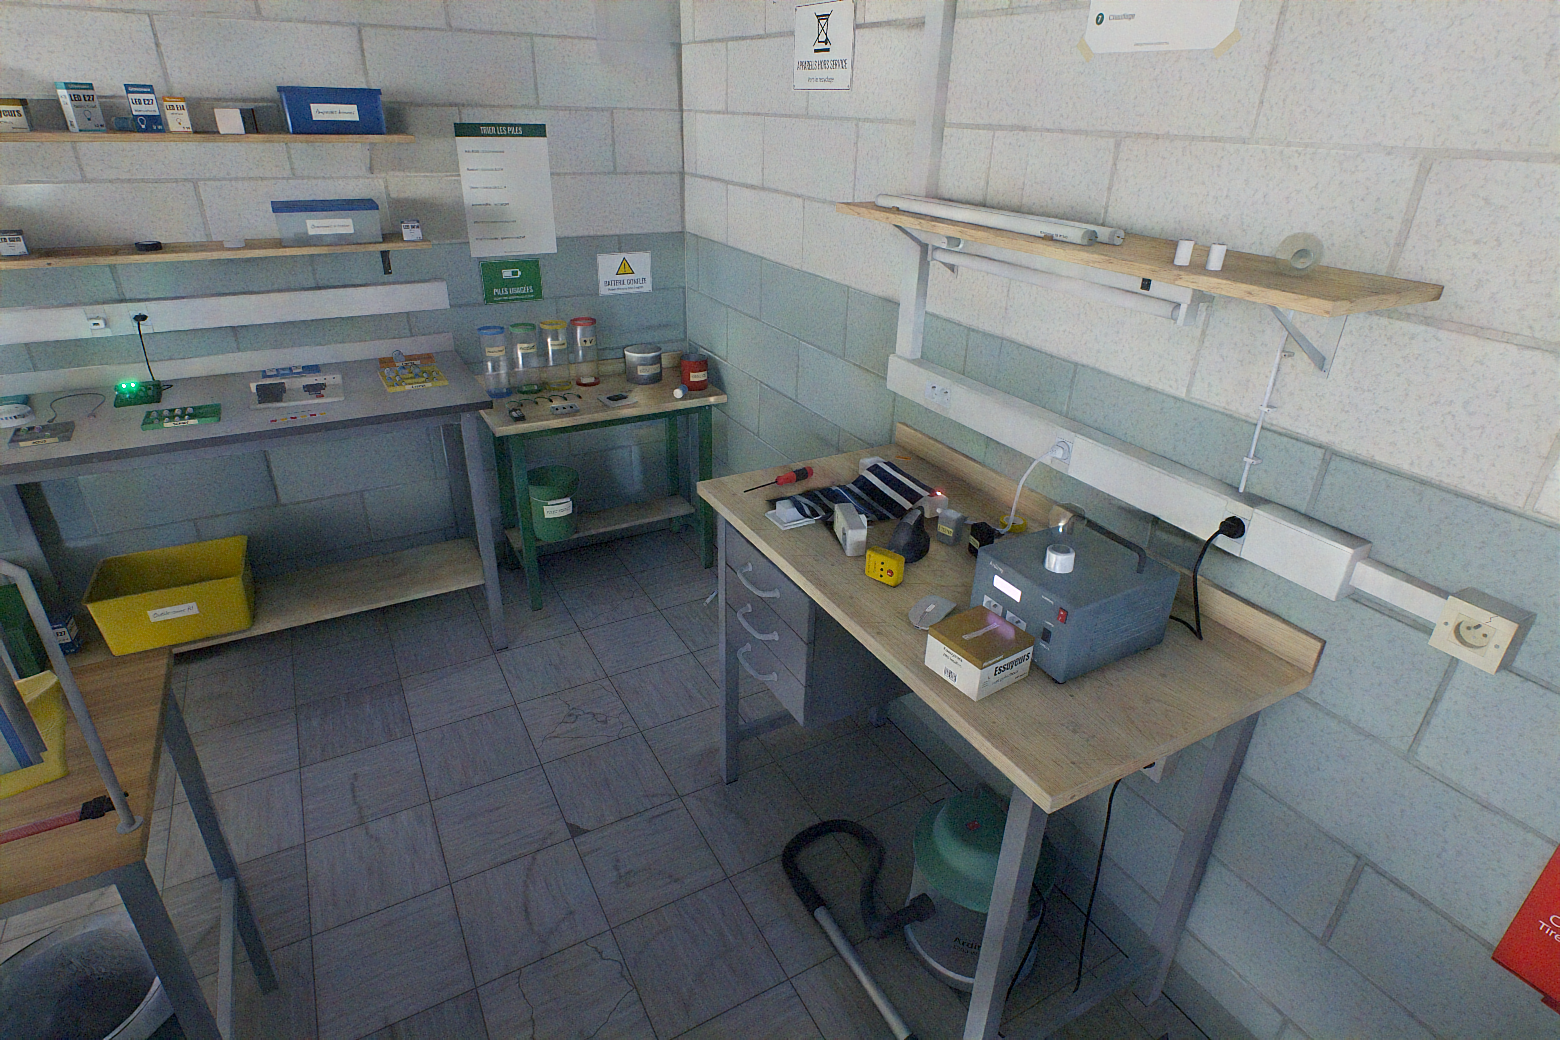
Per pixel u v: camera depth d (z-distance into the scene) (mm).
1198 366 1451
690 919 1948
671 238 3194
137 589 2666
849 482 2008
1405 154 1128
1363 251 1193
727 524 1955
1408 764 1277
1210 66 1329
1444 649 1150
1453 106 1069
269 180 2516
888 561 1560
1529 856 1160
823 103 2260
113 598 2398
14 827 1079
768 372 2841
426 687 2682
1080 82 1544
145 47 2264
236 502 2819
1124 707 1276
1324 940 1460
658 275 3227
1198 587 1515
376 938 1884
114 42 2231
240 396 2452
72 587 2684
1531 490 1080
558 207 2948
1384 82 1129
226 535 2845
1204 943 1692
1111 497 1672
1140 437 1584
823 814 2246
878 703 1906
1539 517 1078
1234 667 1376
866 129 2122
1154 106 1426
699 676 2769
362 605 2760
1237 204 1337
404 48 2546
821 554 1684
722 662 2162
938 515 1853
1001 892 1293
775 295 2695
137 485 2659
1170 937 1684
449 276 2865
